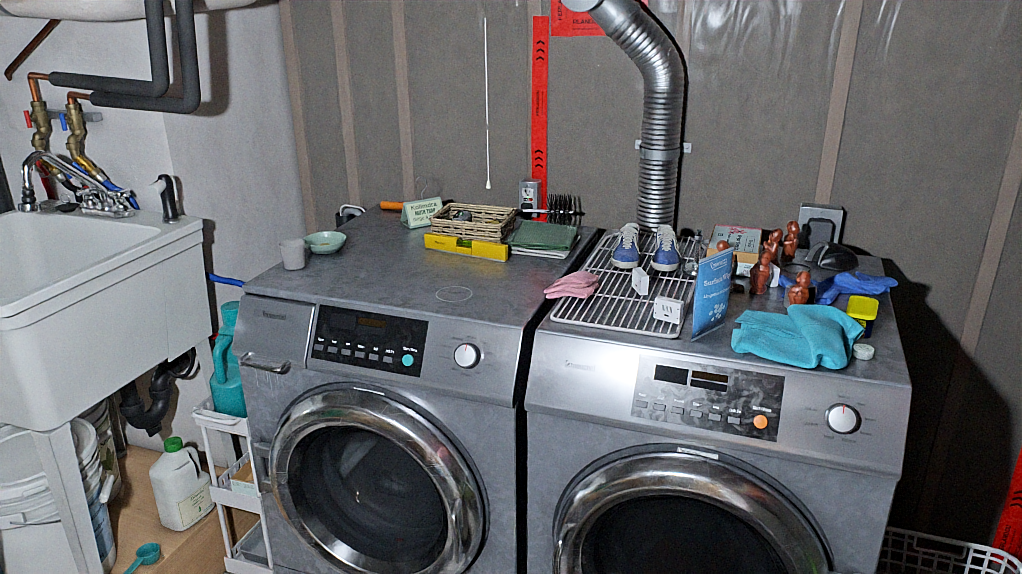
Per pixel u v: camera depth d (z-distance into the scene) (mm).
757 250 1743
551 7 2019
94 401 1752
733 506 1386
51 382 1628
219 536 2216
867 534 1390
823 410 1353
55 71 1870
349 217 2407
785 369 1379
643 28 1842
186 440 2381
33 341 1567
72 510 1731
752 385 1393
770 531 1380
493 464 1627
